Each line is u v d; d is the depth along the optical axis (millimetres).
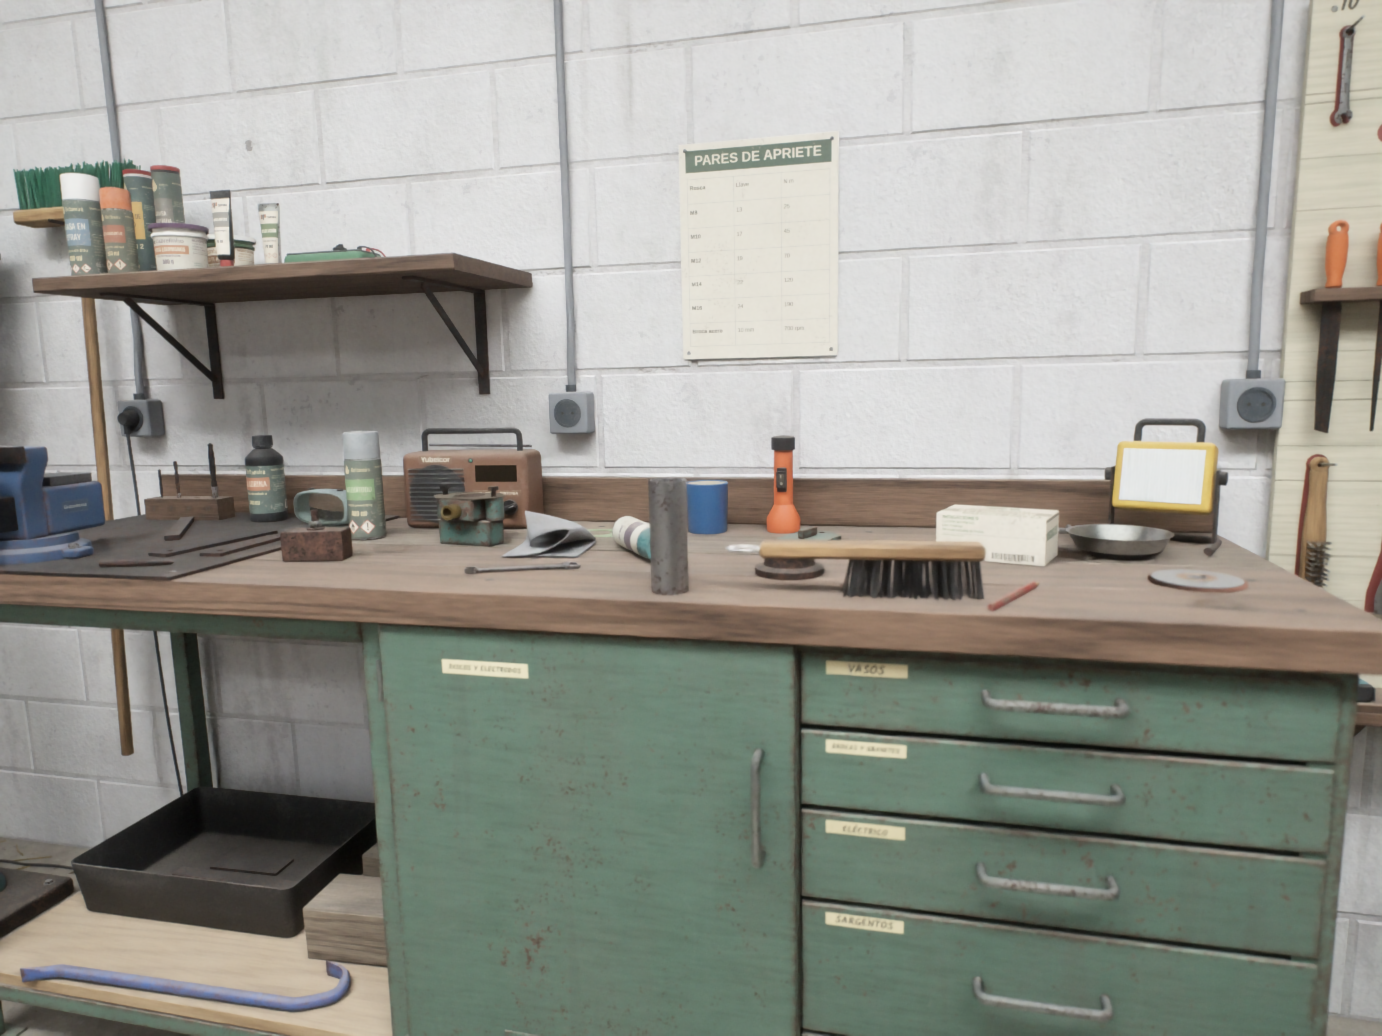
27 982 1581
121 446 2117
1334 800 1012
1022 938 1120
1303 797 1015
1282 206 1470
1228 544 1435
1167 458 1402
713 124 1669
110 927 1720
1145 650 1008
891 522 1665
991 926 1128
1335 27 1385
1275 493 1501
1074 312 1566
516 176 1778
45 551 1471
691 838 1196
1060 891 1059
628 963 1249
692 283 1718
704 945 1215
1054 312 1574
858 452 1695
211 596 1315
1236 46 1450
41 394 2147
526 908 1277
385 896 1357
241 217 1943
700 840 1193
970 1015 1152
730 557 1414
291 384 1974
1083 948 1103
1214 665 993
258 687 2122
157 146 1968
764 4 1615
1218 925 1059
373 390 1927
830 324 1666
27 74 2022
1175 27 1466
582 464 1836
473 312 1844
